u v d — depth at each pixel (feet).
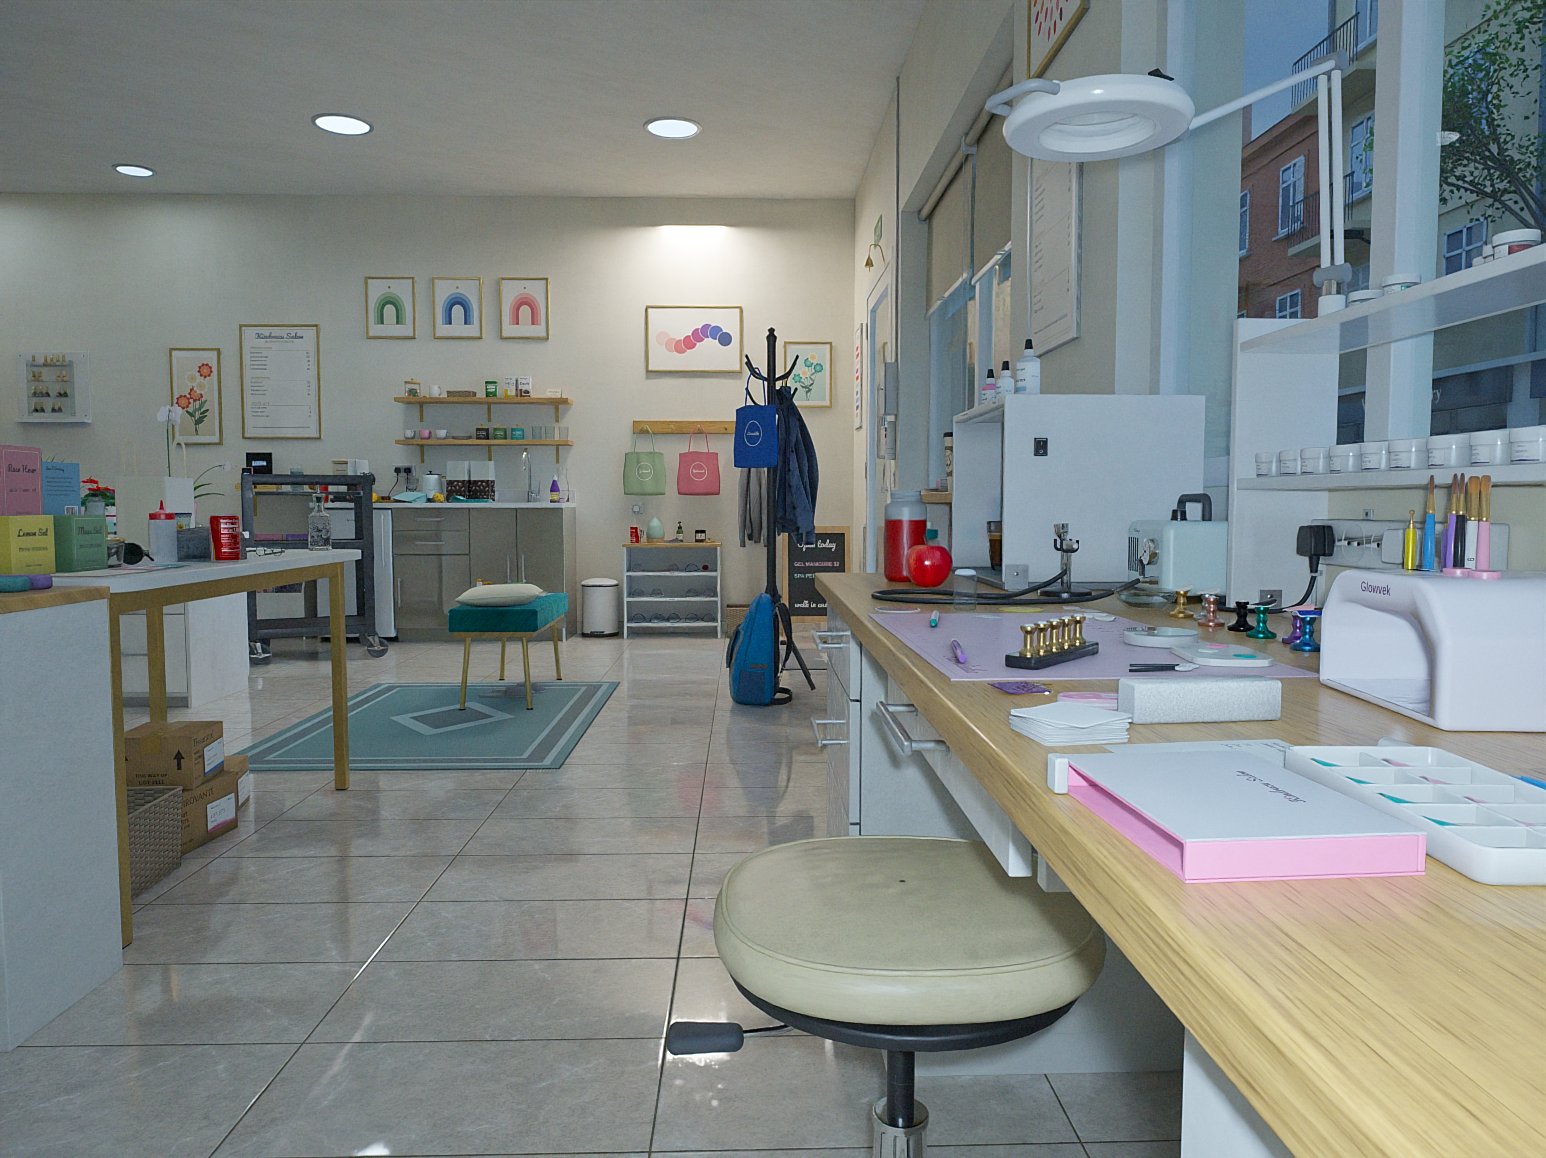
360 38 15.077
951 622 3.762
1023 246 9.155
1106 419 5.164
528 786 10.714
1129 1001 5.258
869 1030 2.746
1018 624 3.700
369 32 14.885
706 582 23.482
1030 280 8.786
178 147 19.672
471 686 16.490
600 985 6.282
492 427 23.160
